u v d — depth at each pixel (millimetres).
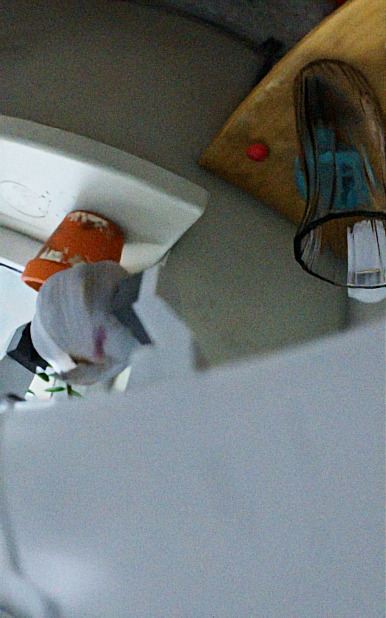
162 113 309
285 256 367
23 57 201
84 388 332
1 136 124
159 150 297
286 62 142
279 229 370
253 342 318
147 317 58
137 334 75
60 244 203
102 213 224
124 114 280
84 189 189
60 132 146
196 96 346
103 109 266
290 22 382
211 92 366
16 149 139
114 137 270
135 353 51
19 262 309
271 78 165
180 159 309
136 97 293
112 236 236
